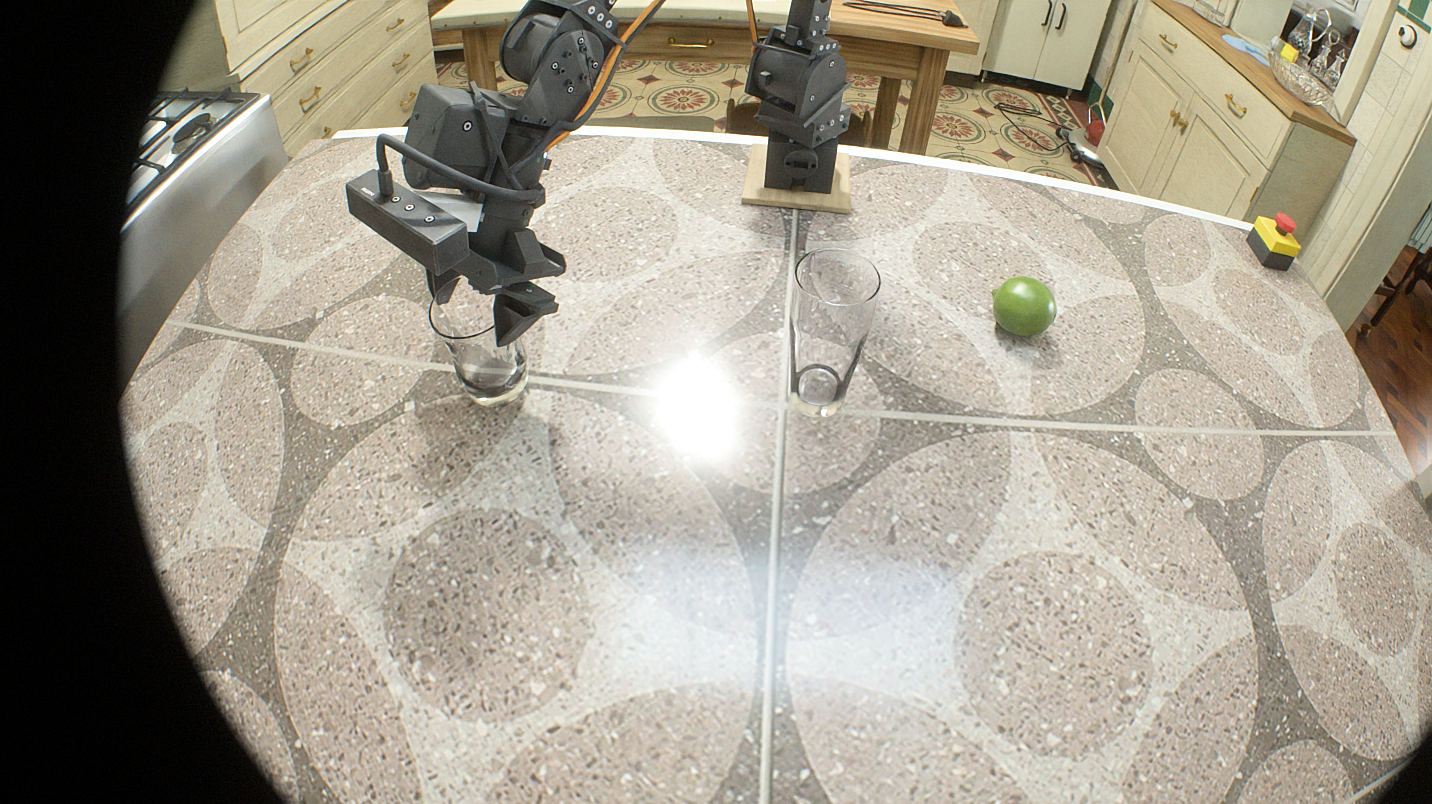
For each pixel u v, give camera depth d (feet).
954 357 2.108
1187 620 1.508
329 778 0.860
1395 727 1.168
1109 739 1.263
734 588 1.474
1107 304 2.424
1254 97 5.019
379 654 1.138
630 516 1.563
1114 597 1.554
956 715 1.305
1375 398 2.299
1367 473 1.959
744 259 2.305
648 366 1.911
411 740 1.017
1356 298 5.188
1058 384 2.086
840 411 1.896
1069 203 2.916
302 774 0.832
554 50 1.259
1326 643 1.432
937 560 1.596
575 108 1.411
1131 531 1.710
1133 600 1.550
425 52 7.119
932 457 1.823
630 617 1.376
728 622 1.410
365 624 1.178
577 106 1.412
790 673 1.342
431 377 1.743
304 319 1.793
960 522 1.683
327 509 1.357
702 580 1.476
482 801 0.971
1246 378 2.247
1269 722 1.262
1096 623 1.497
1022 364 2.128
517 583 1.373
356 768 0.911
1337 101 4.674
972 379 2.051
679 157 2.725
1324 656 1.399
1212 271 2.743
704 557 1.520
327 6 4.566
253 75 3.718
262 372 1.596
